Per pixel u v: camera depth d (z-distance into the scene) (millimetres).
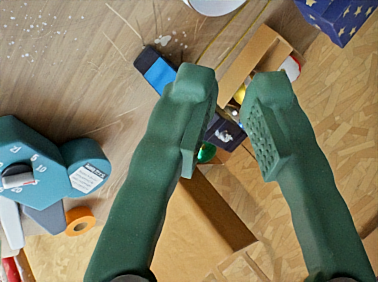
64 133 351
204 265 455
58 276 1049
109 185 485
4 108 277
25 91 280
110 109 372
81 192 383
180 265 482
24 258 1070
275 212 588
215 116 274
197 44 384
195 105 120
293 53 540
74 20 262
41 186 325
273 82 120
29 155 284
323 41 555
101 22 281
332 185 106
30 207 346
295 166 109
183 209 487
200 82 118
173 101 122
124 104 381
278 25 459
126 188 100
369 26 504
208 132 280
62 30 262
